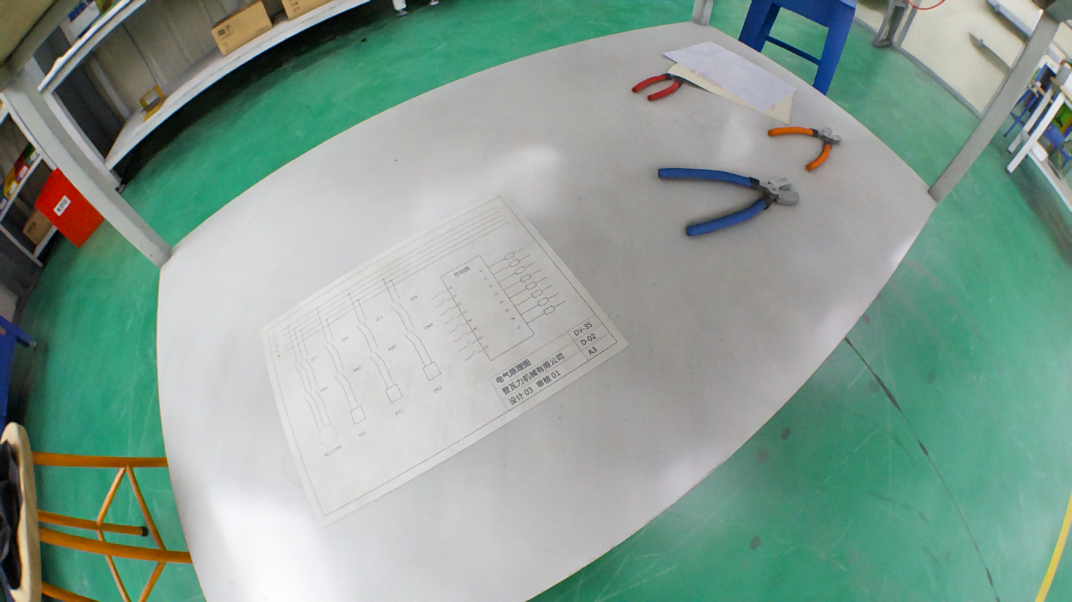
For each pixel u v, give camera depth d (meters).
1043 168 0.812
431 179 0.576
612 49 0.782
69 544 0.150
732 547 0.508
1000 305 0.690
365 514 0.352
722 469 0.570
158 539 0.330
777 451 0.577
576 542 0.343
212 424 0.390
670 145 0.605
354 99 1.108
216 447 0.375
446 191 0.561
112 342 0.687
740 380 0.417
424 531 0.347
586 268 0.491
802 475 0.553
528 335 0.449
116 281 0.801
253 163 0.991
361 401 0.412
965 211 0.873
